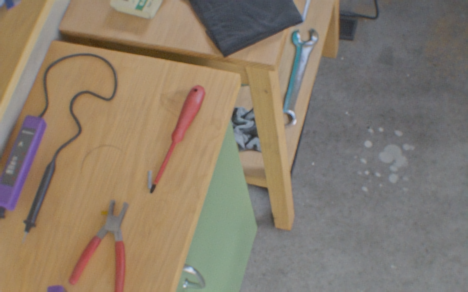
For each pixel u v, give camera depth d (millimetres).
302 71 1997
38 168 1316
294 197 2202
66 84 1380
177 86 1350
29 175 1312
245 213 1859
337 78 2346
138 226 1249
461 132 2223
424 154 2208
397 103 2287
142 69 1374
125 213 1256
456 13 2396
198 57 1447
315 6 2088
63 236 1257
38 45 1383
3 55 933
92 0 1454
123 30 1415
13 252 1255
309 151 2256
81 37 1473
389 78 2325
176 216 1249
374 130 2259
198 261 1491
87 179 1296
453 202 2136
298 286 2092
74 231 1259
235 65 1436
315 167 2233
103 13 1437
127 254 1231
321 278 2093
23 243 1260
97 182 1291
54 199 1287
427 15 2404
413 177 2183
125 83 1366
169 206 1258
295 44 2037
